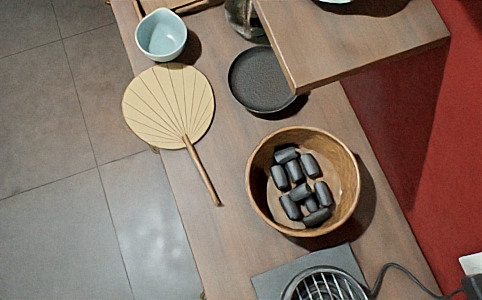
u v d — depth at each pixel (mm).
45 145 1830
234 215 880
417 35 555
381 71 772
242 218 878
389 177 892
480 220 634
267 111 924
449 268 776
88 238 1712
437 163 695
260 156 885
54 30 1999
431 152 702
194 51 994
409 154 776
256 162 885
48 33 1994
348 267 839
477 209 632
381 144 875
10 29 2002
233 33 1007
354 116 942
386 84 770
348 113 945
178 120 938
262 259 853
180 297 1643
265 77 954
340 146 864
